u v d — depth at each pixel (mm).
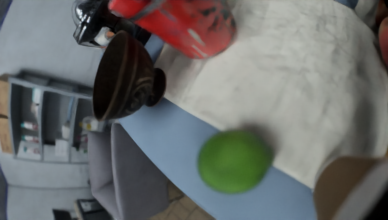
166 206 849
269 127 102
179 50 144
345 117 52
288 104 94
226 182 73
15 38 469
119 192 624
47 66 932
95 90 186
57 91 859
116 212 638
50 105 1095
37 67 835
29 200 695
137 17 85
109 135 1256
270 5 108
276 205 80
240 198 105
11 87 468
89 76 1380
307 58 82
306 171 70
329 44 63
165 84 190
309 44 80
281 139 93
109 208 688
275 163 92
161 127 189
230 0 145
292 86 93
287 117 93
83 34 165
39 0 498
